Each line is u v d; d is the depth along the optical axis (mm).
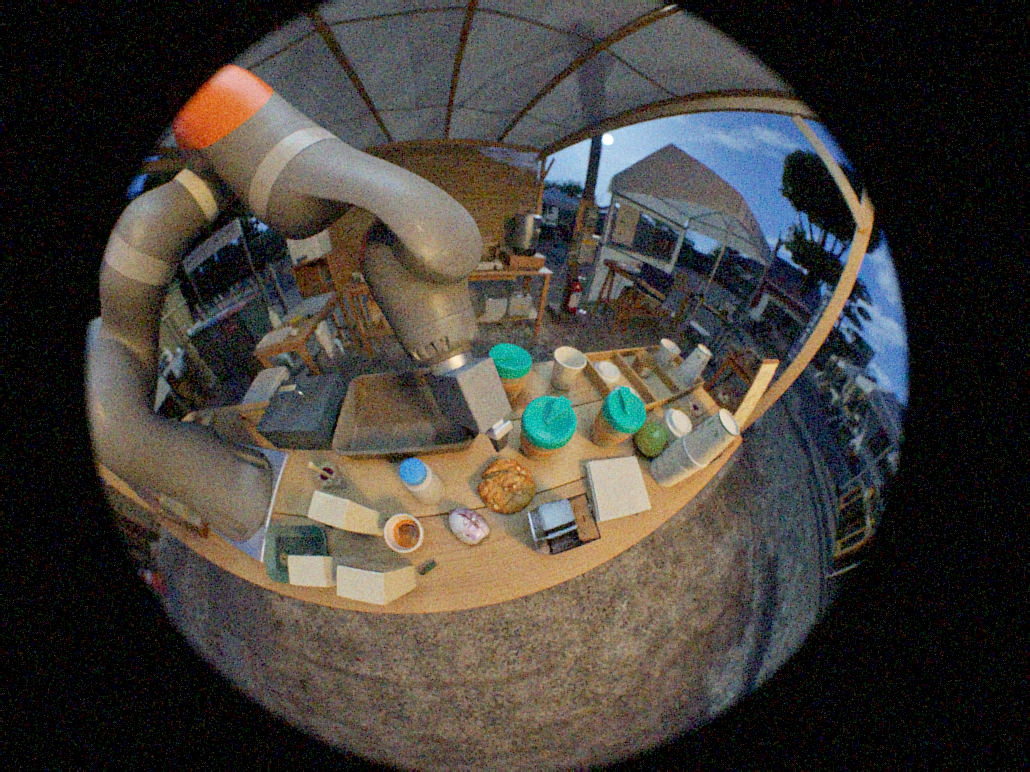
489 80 363
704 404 495
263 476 234
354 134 646
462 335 221
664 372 541
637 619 449
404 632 444
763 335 4550
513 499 300
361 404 439
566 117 641
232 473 162
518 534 278
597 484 326
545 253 5796
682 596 463
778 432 1188
